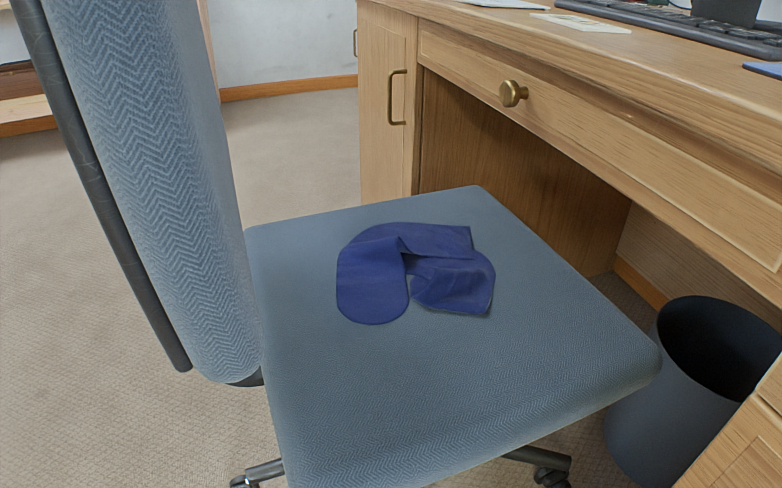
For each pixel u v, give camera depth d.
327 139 2.089
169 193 0.188
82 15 0.141
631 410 0.717
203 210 0.204
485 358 0.462
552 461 0.683
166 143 0.178
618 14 0.498
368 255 0.592
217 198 0.217
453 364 0.456
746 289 0.834
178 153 0.185
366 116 1.120
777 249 0.233
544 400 0.416
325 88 2.791
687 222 0.299
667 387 0.627
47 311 1.087
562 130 0.421
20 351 0.961
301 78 2.722
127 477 0.727
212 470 0.755
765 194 0.237
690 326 0.777
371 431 0.389
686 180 0.293
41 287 1.169
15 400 0.842
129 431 0.809
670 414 0.628
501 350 0.471
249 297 0.257
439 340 0.485
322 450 0.371
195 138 0.193
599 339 0.480
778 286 0.236
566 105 0.408
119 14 0.146
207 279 0.219
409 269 0.586
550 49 0.383
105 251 1.329
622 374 0.444
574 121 0.401
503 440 0.395
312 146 2.019
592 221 1.118
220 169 0.278
